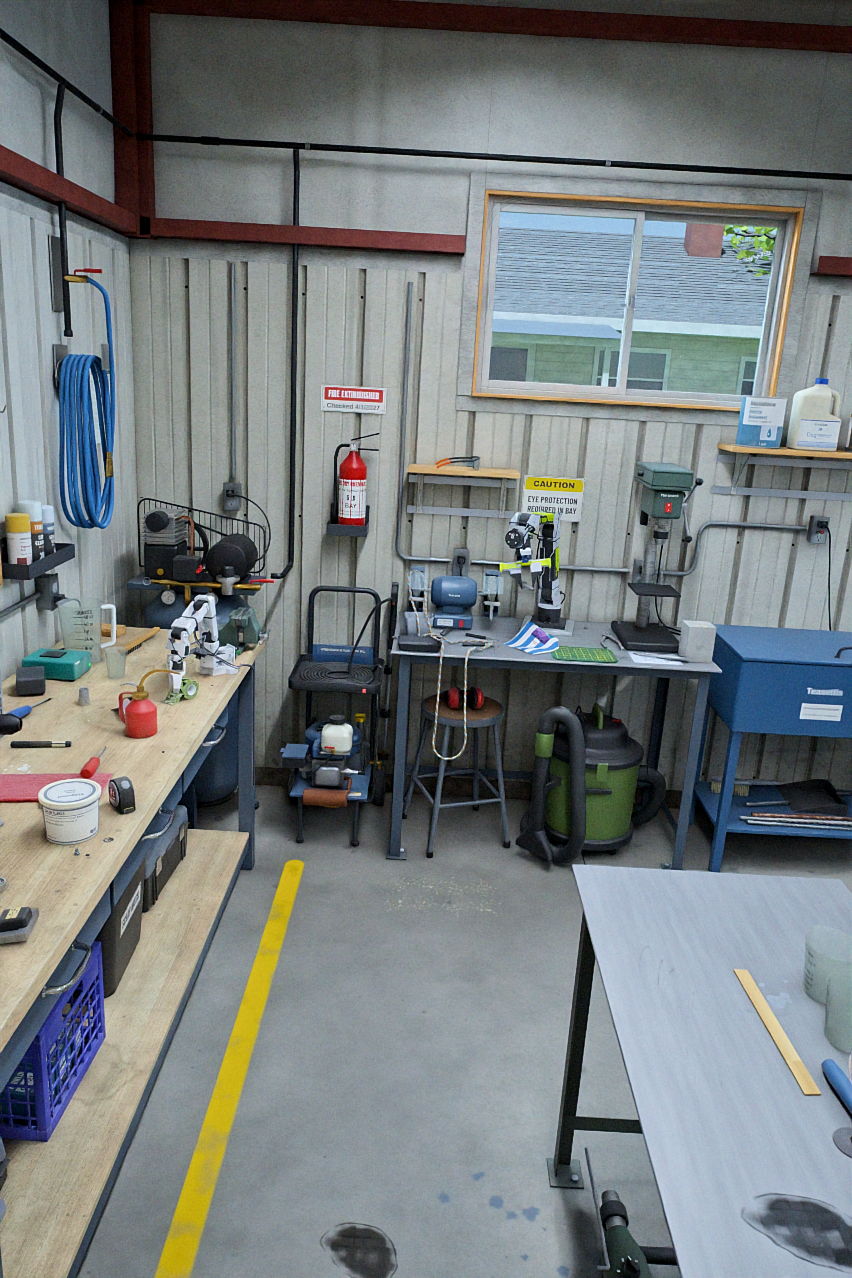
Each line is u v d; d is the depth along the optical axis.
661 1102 1.354
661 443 3.655
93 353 3.212
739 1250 1.128
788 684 3.335
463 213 3.444
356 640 3.901
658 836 3.833
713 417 3.619
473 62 3.305
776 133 3.349
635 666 3.285
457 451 3.676
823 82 3.306
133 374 3.611
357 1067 2.471
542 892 3.365
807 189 3.403
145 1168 2.126
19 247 2.592
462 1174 2.158
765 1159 1.264
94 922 1.744
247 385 3.625
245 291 3.538
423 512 3.740
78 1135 2.012
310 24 3.277
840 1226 1.168
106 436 3.048
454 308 3.526
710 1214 1.175
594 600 3.837
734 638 3.546
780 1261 1.117
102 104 3.170
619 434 3.648
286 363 3.593
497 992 2.804
